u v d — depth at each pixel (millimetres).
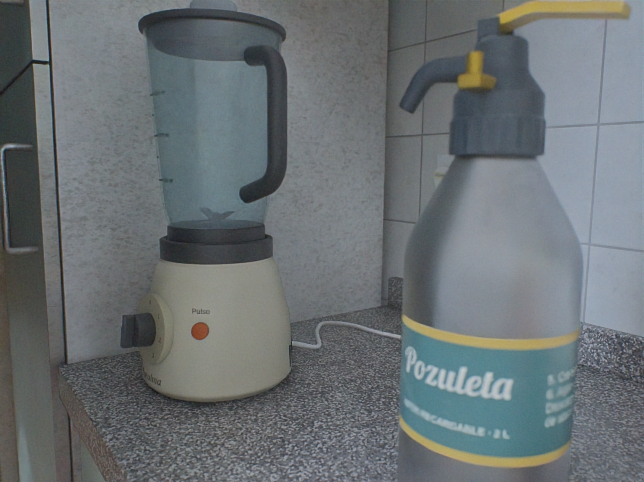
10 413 1143
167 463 446
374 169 950
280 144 501
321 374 643
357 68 903
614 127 655
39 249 687
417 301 329
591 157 680
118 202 702
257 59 508
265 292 570
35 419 838
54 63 642
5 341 1123
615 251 663
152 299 557
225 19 510
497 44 318
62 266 673
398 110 953
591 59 672
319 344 731
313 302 904
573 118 695
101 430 501
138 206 718
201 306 539
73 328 687
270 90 496
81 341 695
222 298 542
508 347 300
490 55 320
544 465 314
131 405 554
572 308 311
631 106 637
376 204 961
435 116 884
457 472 317
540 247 298
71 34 649
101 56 671
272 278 584
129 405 554
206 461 450
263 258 579
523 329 299
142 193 719
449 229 314
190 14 501
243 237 564
